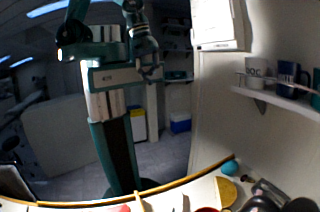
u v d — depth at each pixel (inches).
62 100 46.47
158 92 84.41
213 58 22.12
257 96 10.89
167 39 75.78
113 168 26.92
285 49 9.03
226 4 12.79
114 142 25.70
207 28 18.09
